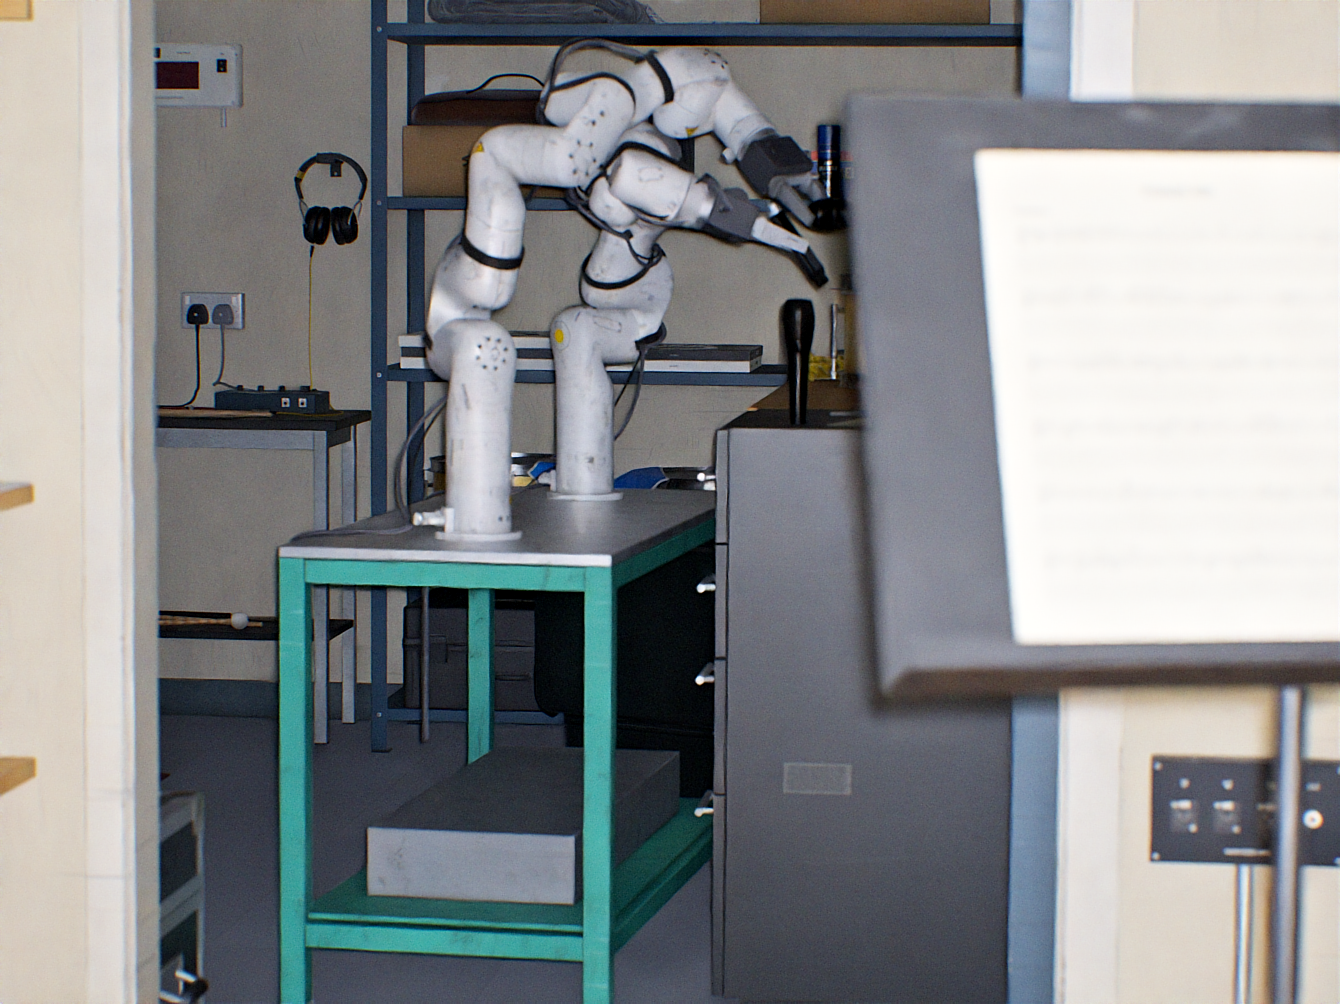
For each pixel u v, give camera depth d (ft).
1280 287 6.283
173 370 26.688
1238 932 11.757
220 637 25.615
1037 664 5.823
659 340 18.524
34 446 12.168
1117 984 11.863
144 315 12.267
